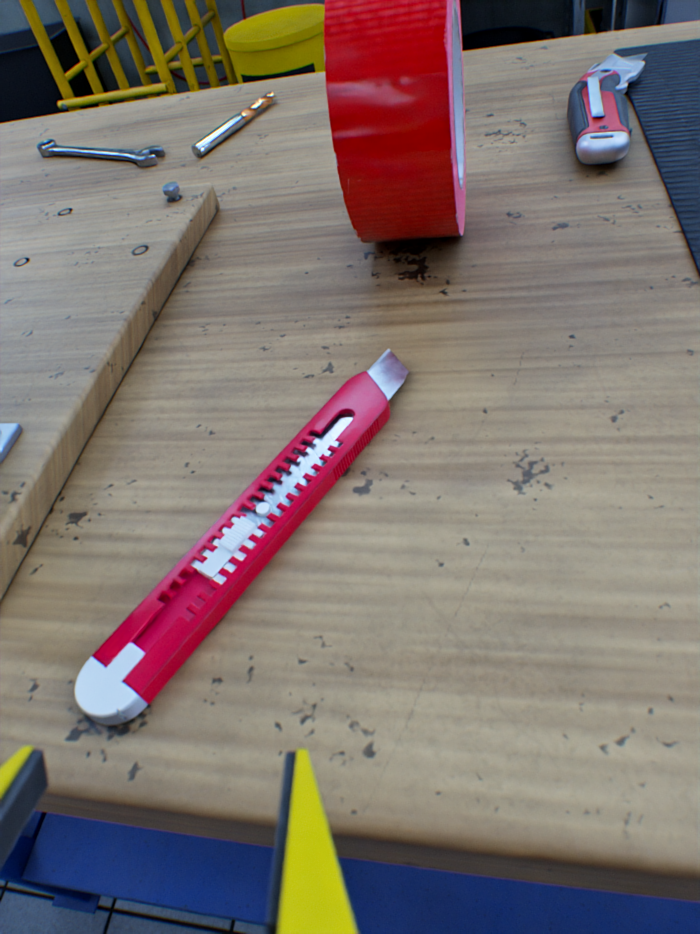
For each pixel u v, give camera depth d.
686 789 0.154
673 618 0.183
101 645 0.203
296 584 0.214
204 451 0.265
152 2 2.784
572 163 0.375
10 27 2.942
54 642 0.215
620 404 0.242
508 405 0.252
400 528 0.222
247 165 0.458
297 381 0.285
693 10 1.411
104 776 0.182
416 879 0.736
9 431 0.262
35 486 0.248
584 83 0.400
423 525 0.221
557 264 0.309
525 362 0.267
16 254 0.386
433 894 0.723
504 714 0.174
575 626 0.187
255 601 0.212
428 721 0.176
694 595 0.187
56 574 0.235
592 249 0.313
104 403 0.292
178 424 0.280
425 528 0.220
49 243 0.387
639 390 0.245
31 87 2.724
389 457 0.245
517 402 0.252
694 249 0.294
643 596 0.189
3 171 0.548
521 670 0.181
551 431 0.239
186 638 0.199
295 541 0.226
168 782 0.178
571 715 0.171
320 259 0.351
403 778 0.168
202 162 0.477
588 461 0.227
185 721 0.189
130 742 0.187
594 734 0.166
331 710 0.183
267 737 0.181
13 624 0.223
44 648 0.214
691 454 0.221
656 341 0.261
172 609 0.211
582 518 0.211
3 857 0.096
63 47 2.714
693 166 0.345
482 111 0.449
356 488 0.237
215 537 0.225
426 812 0.161
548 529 0.211
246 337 0.314
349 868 0.756
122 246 0.366
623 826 0.151
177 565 0.219
